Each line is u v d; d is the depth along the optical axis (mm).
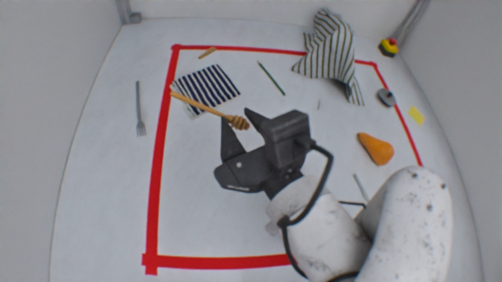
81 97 509
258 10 784
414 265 103
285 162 198
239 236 416
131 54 649
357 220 212
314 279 168
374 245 130
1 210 214
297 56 730
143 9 726
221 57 678
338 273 152
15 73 258
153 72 615
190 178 468
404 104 692
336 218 184
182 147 503
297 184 214
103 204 407
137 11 728
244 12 789
